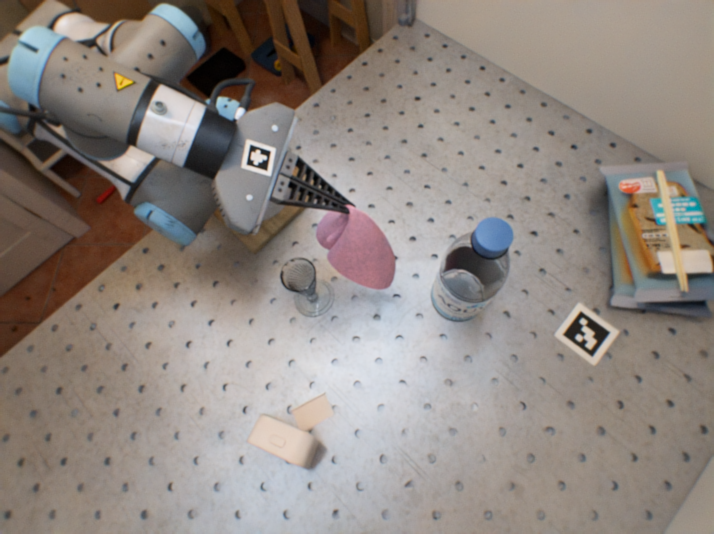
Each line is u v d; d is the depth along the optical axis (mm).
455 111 848
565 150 793
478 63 890
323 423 643
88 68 333
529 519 576
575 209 746
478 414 631
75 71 329
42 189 1736
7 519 626
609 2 641
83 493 632
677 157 742
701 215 658
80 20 517
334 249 538
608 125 795
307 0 2222
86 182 1987
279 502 607
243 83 421
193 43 461
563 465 597
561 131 810
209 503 614
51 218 1715
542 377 644
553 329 670
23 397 694
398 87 892
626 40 662
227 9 2005
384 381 660
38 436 668
